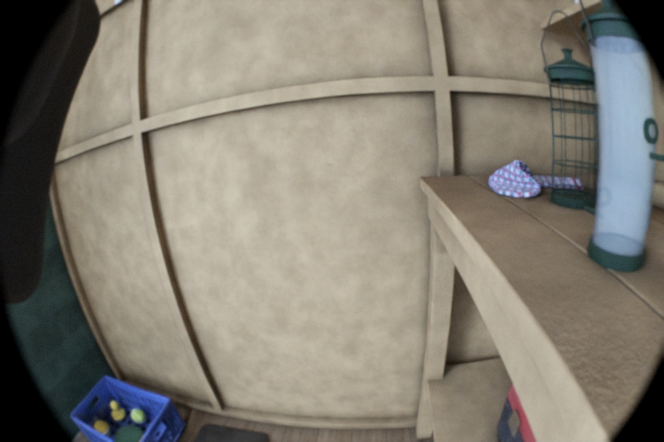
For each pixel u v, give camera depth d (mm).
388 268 777
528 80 608
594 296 163
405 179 711
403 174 709
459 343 826
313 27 628
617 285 166
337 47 639
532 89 587
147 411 919
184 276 849
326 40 635
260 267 811
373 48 632
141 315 926
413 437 864
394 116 673
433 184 579
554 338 138
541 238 277
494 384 693
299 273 804
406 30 611
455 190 517
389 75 647
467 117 655
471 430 565
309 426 952
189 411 989
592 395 90
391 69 643
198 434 875
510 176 485
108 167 776
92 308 968
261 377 935
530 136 648
